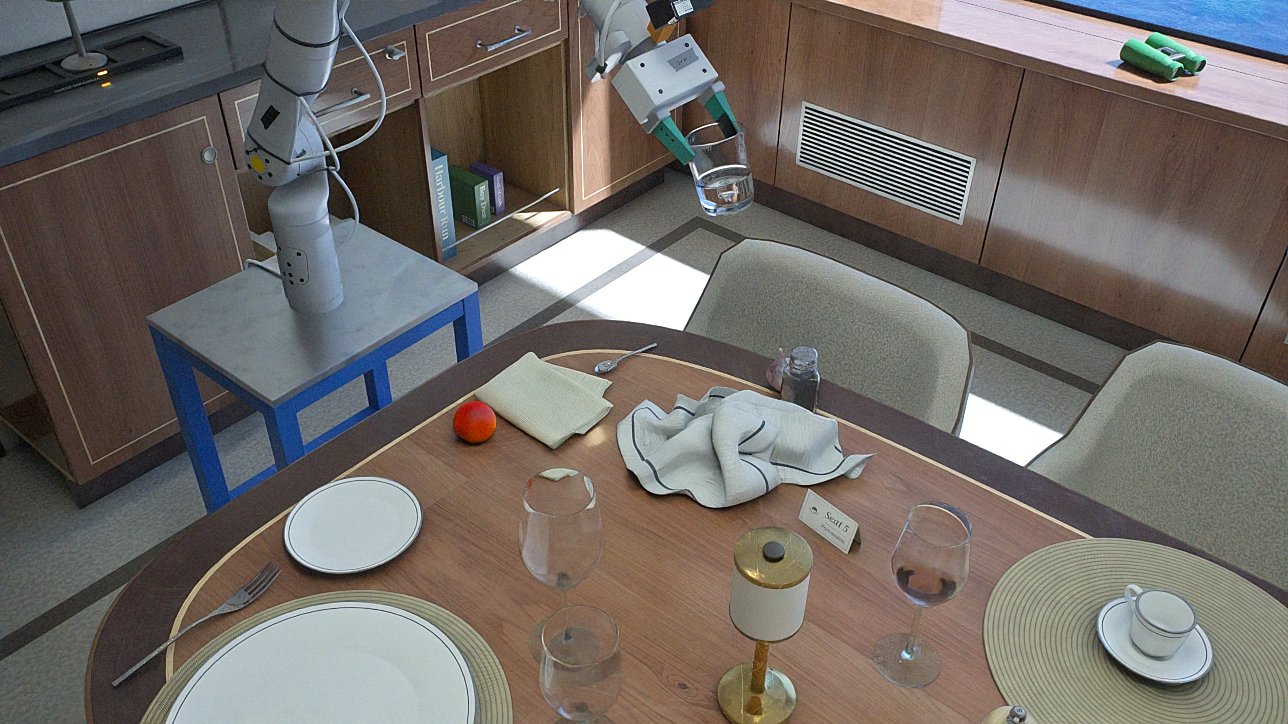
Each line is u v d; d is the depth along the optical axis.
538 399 1.550
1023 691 1.198
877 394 1.758
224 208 2.335
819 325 1.782
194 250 2.320
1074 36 2.822
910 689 1.201
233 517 1.388
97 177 2.097
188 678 1.196
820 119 3.213
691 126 3.552
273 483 1.437
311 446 2.306
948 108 2.939
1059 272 2.952
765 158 3.417
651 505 1.415
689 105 3.517
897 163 3.116
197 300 1.938
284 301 1.940
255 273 2.009
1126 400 1.613
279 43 1.569
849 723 1.166
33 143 1.971
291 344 1.842
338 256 2.058
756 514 1.405
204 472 2.086
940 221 3.116
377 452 1.486
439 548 1.352
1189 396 1.583
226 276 2.407
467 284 1.992
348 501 1.404
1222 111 2.498
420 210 2.840
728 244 3.361
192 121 2.199
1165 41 2.667
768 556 1.041
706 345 1.687
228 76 2.206
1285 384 1.530
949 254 3.183
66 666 2.119
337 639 1.225
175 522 2.416
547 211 3.245
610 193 3.350
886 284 1.712
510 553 1.347
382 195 2.924
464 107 3.242
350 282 1.991
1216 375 1.557
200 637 1.242
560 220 3.223
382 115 1.701
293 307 1.916
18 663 2.123
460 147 3.294
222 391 2.524
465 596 1.293
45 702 2.056
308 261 1.849
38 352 2.148
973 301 3.137
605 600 1.291
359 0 2.539
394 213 2.926
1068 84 2.704
